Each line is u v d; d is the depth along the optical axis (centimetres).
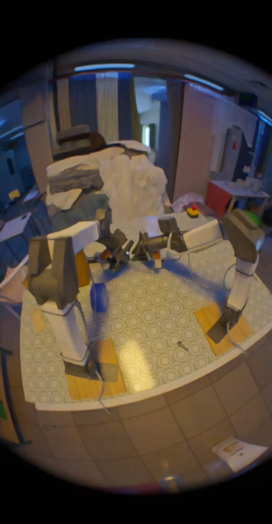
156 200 145.6
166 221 53.1
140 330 55.2
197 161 198.7
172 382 42.3
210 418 79.2
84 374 35.9
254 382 95.1
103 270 73.9
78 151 112.9
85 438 64.1
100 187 129.3
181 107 130.3
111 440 66.5
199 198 219.4
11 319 133.7
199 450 55.6
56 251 23.0
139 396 39.0
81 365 31.9
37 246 23.2
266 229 267.4
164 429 76.2
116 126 128.2
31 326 52.2
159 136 264.9
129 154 130.6
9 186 328.4
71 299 26.0
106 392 38.5
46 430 59.6
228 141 178.3
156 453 57.8
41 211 306.4
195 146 178.6
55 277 23.6
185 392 99.8
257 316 56.5
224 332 51.6
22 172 417.1
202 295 65.1
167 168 338.4
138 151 131.0
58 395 35.5
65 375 41.3
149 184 137.1
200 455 50.8
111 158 127.0
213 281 70.0
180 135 167.0
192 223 101.8
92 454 51.7
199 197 220.4
